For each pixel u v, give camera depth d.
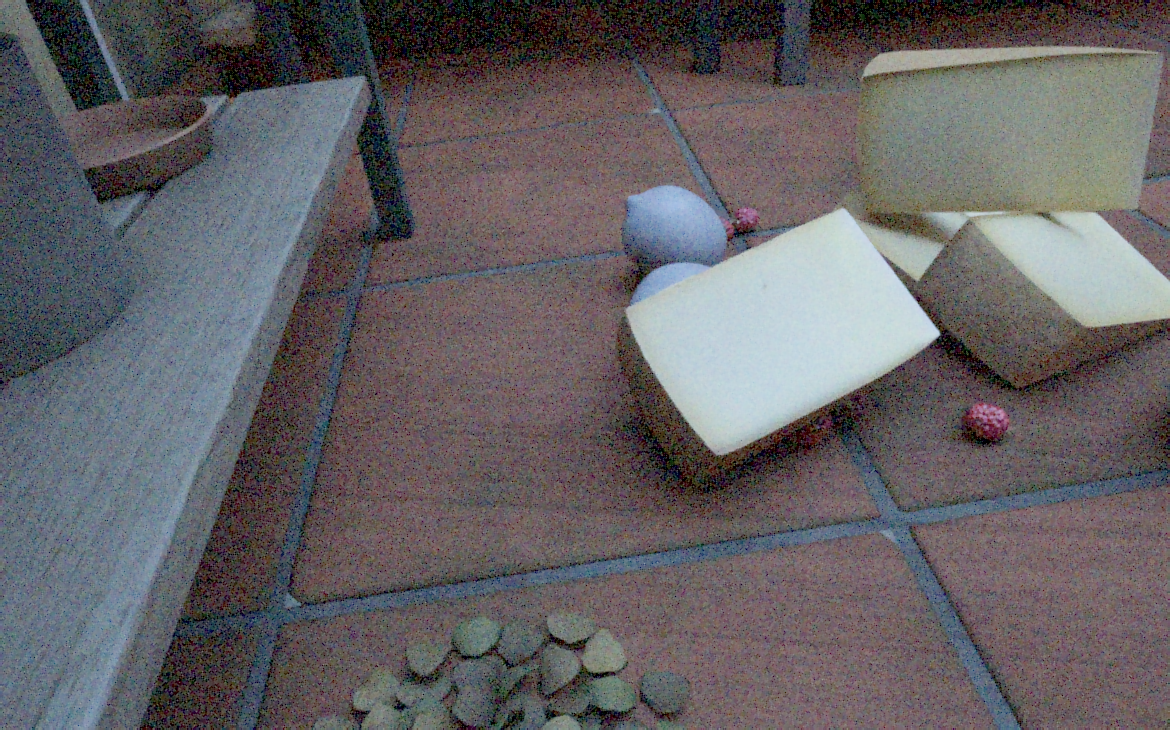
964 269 0.442
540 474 0.426
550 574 0.375
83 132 0.504
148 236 0.389
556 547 0.385
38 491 0.242
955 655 0.319
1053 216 0.489
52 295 0.296
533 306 0.565
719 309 0.398
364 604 0.371
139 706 0.195
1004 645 0.319
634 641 0.338
